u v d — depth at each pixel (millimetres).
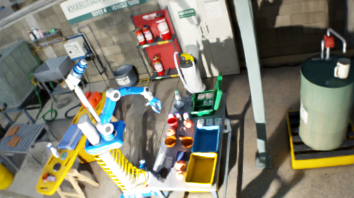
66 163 2886
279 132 3062
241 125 3366
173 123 2681
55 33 4688
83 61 1966
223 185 2754
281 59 4205
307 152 2674
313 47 4005
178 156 2319
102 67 5337
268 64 4212
